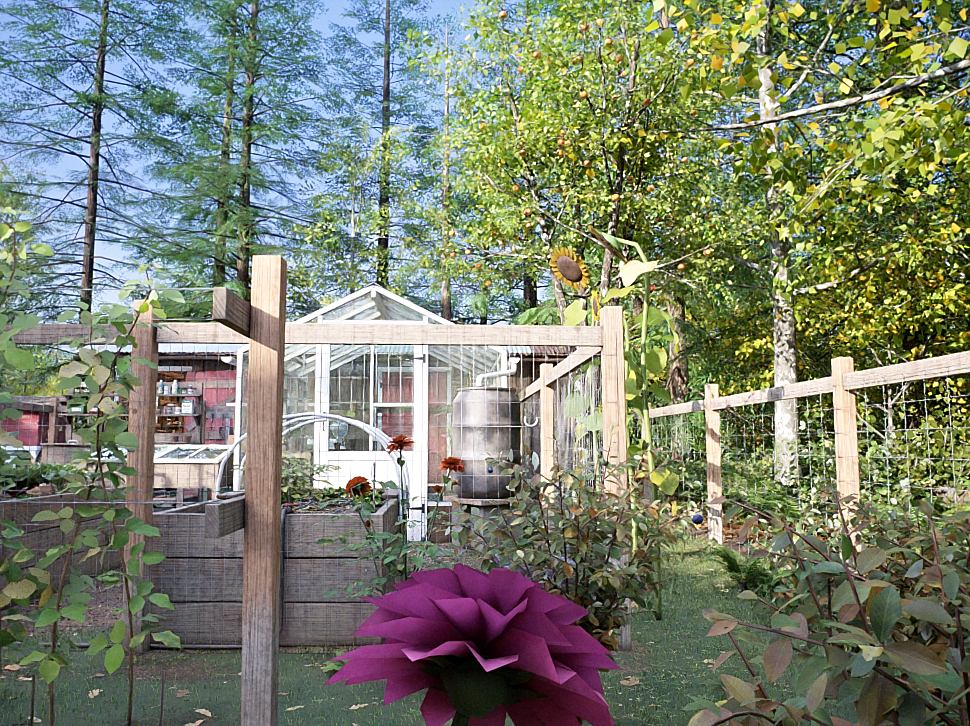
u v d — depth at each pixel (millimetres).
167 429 13783
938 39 6745
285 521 3013
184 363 11334
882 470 5778
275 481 2005
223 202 20749
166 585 2955
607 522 1845
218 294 1831
